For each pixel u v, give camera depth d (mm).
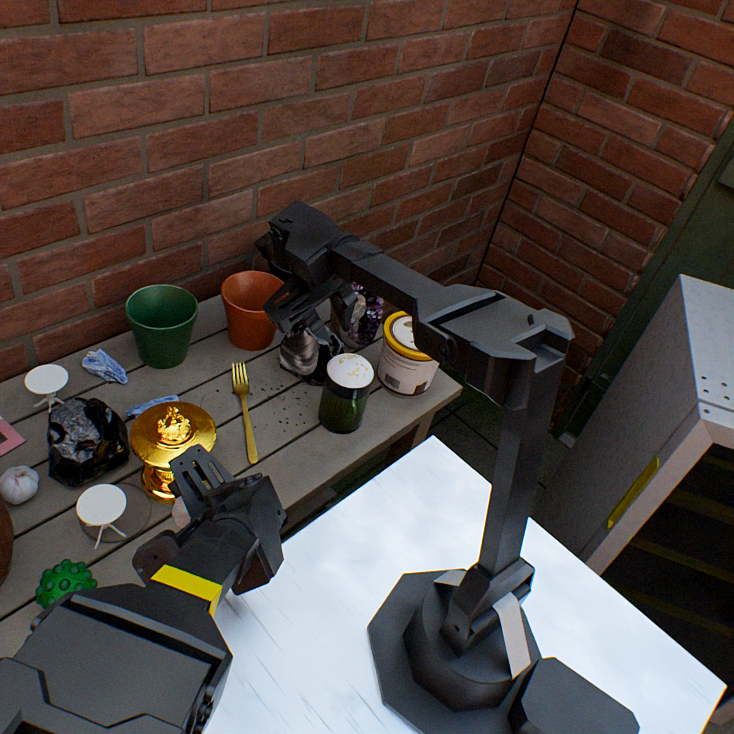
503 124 1664
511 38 1464
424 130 1438
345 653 738
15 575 788
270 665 717
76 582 733
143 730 281
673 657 790
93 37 819
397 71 1262
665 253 1642
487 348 495
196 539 481
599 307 1837
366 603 786
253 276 1149
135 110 918
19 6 741
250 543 495
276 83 1068
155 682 307
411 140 1429
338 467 980
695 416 1043
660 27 1462
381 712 697
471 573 632
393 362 1068
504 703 713
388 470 943
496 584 620
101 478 907
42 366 963
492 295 591
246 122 1072
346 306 863
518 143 1785
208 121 1019
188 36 908
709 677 777
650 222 1640
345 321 899
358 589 798
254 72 1023
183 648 346
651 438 1196
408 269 640
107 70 856
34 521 844
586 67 1614
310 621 760
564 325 525
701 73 1434
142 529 857
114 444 895
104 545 833
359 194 1405
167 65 911
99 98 871
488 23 1377
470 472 962
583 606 824
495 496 581
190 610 373
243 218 1199
